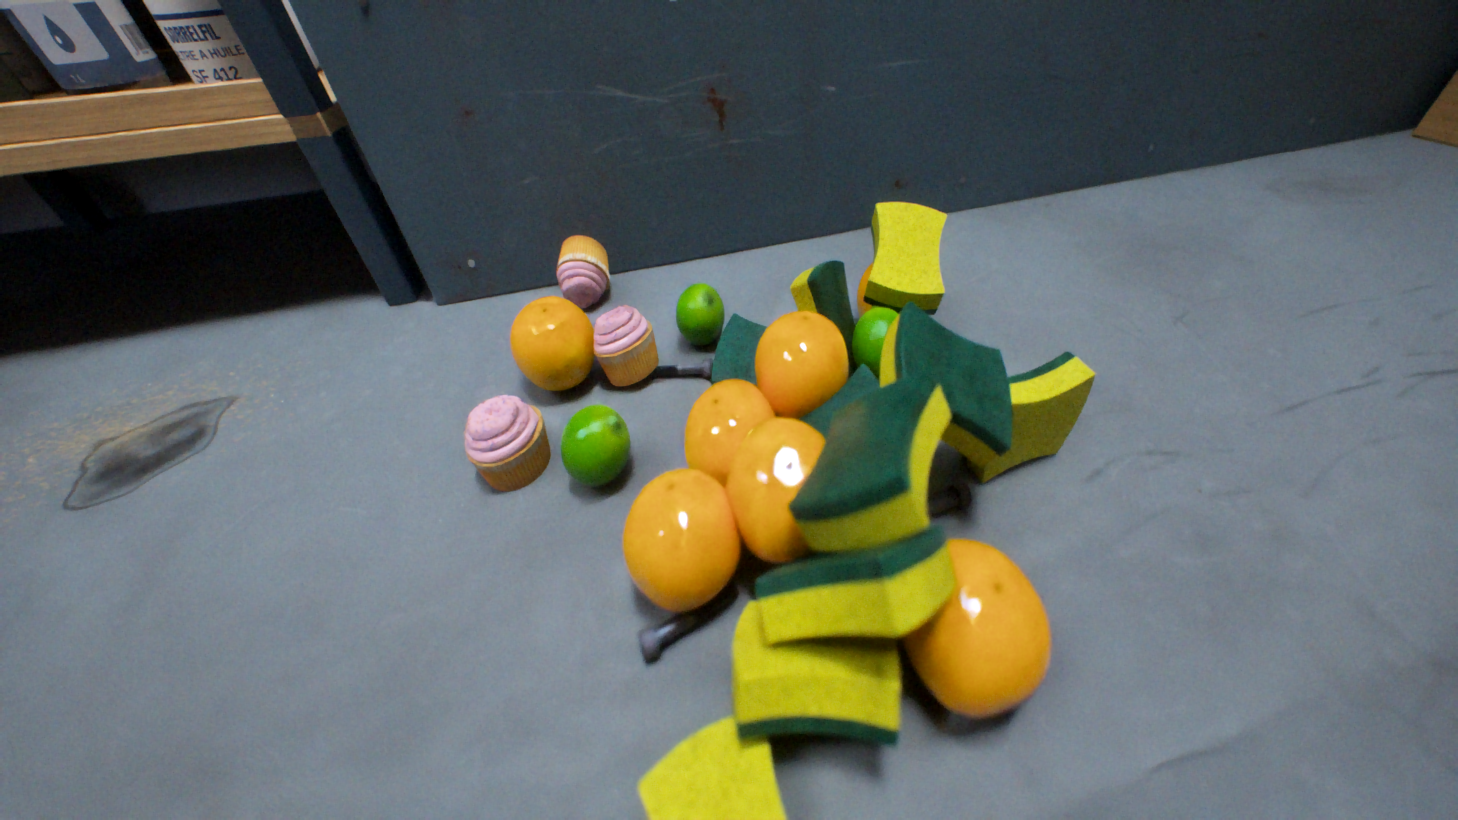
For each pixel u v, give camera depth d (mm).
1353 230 605
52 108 411
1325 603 288
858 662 223
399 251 557
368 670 285
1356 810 223
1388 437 374
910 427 226
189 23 442
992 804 230
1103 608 292
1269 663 267
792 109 551
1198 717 251
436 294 560
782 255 622
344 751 256
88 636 306
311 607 314
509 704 269
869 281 404
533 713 265
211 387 480
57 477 403
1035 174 690
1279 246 585
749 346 420
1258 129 755
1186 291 526
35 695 283
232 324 561
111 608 319
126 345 539
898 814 229
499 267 562
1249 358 445
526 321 406
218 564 339
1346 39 703
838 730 218
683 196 573
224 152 805
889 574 183
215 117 442
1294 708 252
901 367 280
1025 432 339
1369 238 589
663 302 555
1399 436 374
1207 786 231
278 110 451
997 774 238
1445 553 307
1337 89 752
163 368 506
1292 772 234
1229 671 265
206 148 448
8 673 292
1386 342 453
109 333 559
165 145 440
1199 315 494
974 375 298
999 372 309
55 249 733
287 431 431
